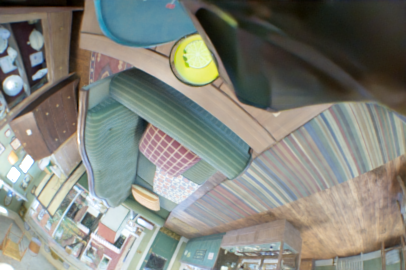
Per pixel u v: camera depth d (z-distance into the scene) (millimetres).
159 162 822
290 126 270
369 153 682
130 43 160
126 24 103
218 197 2007
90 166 625
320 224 1694
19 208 1523
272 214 1911
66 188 1868
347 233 1608
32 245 1063
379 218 1080
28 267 899
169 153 732
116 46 161
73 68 605
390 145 492
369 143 627
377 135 534
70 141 1433
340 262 2244
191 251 3882
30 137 564
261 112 270
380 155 620
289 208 1670
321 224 1685
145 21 109
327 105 192
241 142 629
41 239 1965
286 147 1035
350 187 1032
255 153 1209
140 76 404
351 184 1001
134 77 371
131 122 632
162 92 420
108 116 441
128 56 197
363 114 508
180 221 3483
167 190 1379
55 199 1704
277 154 1125
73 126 1266
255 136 327
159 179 1243
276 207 1749
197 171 1001
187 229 3865
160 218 1847
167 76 248
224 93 262
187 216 3048
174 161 776
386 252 1216
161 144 693
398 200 728
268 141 325
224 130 587
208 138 501
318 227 1768
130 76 363
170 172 885
